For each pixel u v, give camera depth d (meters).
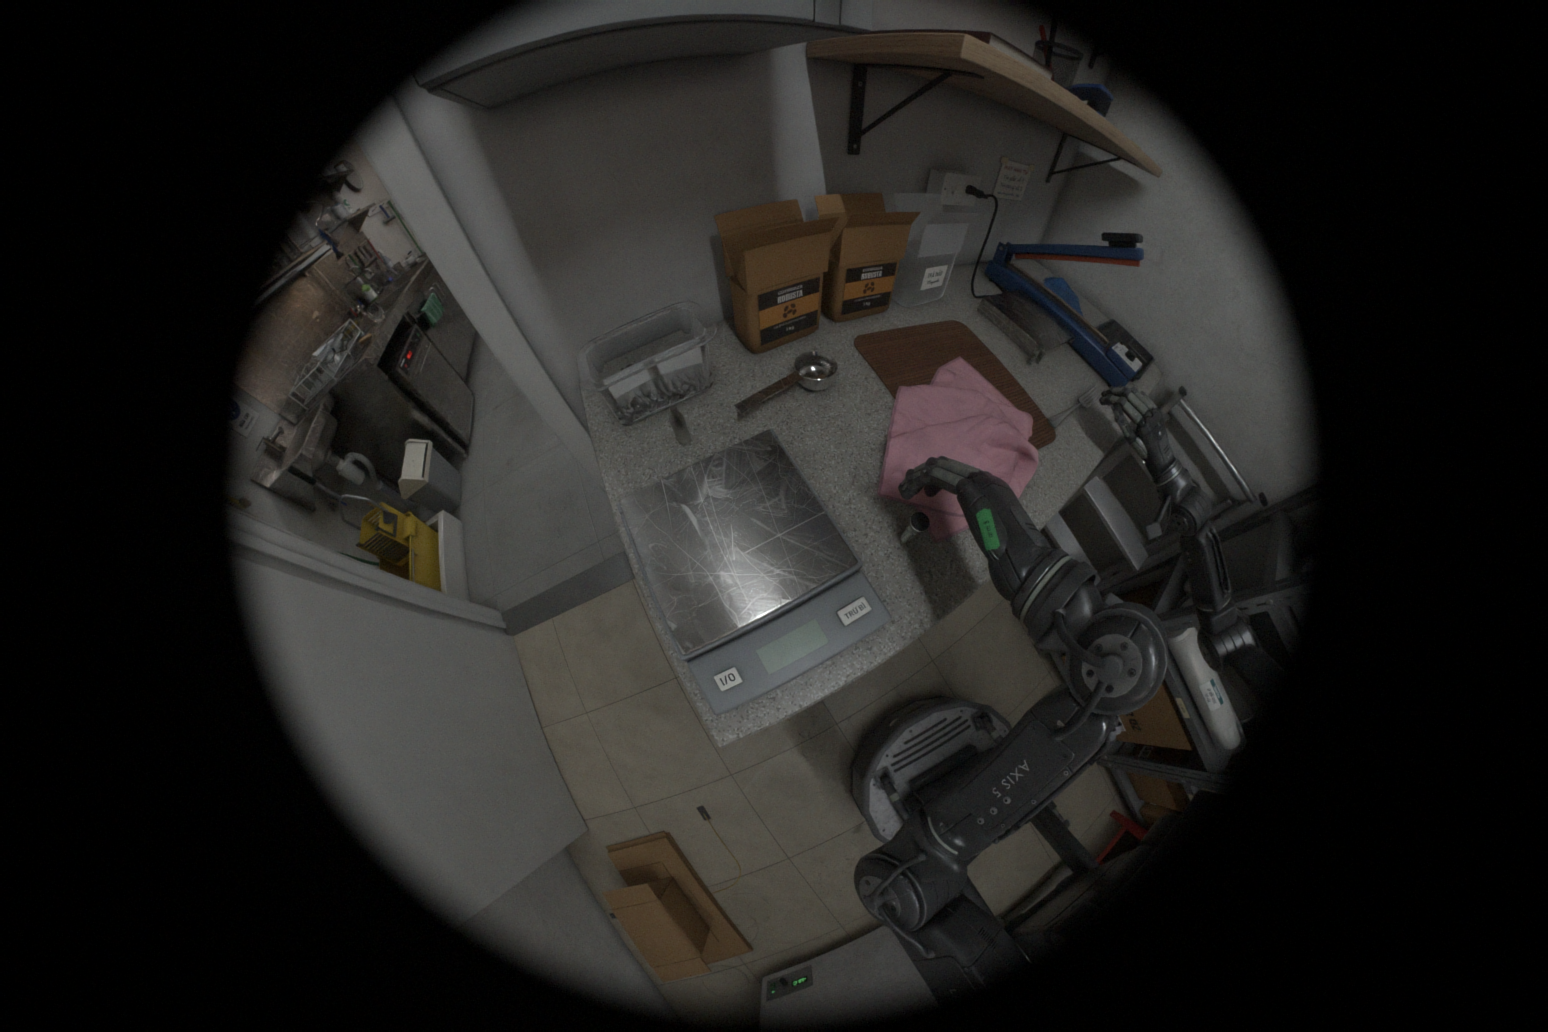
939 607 0.337
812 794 0.862
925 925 0.129
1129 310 0.575
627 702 1.017
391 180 0.129
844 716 0.995
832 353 0.511
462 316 1.767
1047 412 0.461
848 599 0.319
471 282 0.271
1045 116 0.270
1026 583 0.187
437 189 0.167
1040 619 0.170
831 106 0.291
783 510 0.343
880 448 0.430
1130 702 0.101
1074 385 0.495
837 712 1.003
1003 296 0.565
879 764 0.720
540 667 1.055
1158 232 0.387
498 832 0.453
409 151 0.121
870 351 0.508
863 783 0.699
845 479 0.411
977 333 0.547
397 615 0.568
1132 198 0.395
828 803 0.841
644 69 0.182
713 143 0.295
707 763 0.922
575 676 1.050
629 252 0.379
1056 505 0.385
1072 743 0.123
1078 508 1.049
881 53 0.161
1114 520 0.797
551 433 1.571
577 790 0.831
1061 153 0.435
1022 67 0.125
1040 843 0.634
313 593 0.330
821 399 0.468
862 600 0.312
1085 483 0.870
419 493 1.143
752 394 0.474
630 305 0.449
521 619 1.141
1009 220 0.604
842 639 0.301
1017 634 1.073
